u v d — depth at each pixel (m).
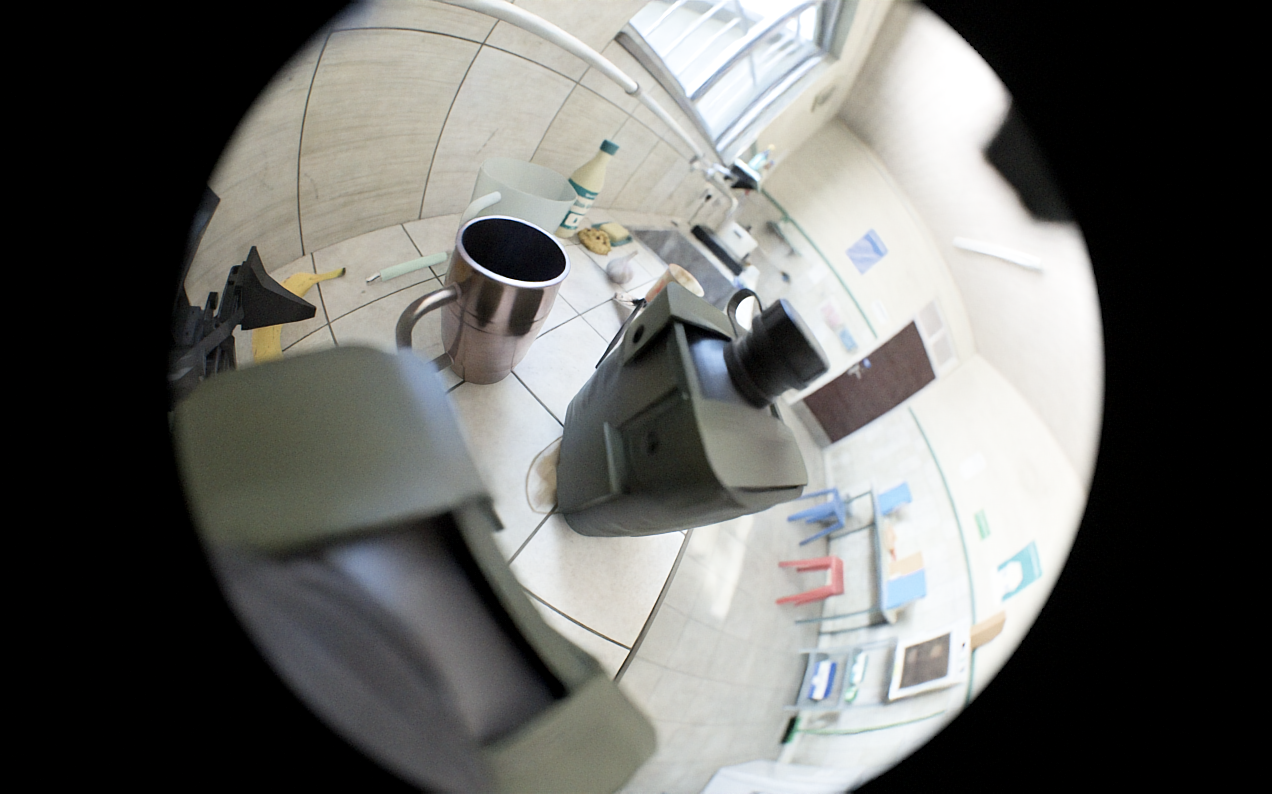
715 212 1.876
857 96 0.828
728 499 0.102
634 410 0.155
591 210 0.652
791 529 1.815
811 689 0.695
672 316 0.150
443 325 0.179
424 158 0.208
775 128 0.985
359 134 0.098
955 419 1.499
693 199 1.244
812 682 0.750
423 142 0.185
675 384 0.131
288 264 0.111
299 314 0.088
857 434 2.874
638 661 0.704
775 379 0.127
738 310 0.913
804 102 0.801
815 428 3.178
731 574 1.240
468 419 0.214
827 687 0.642
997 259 0.552
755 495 0.109
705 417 0.112
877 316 2.184
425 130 0.172
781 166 1.962
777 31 0.283
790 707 0.613
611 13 0.138
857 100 0.875
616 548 0.228
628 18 0.156
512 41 0.126
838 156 1.595
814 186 1.910
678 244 1.119
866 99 0.773
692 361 0.149
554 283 0.170
